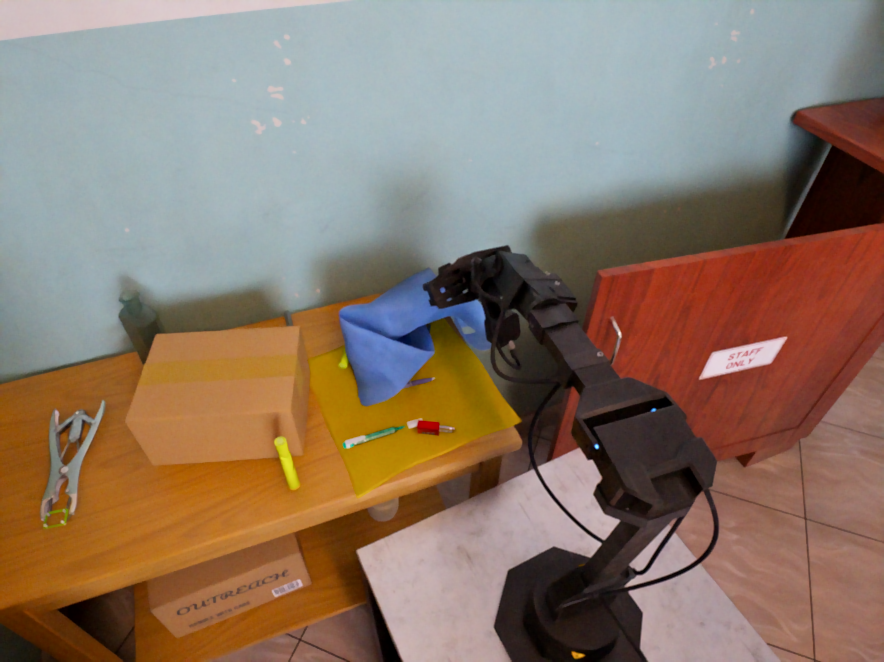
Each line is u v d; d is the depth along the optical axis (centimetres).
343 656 137.1
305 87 87.9
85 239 90.9
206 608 115.7
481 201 115.7
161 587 110.5
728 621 82.0
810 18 114.6
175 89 81.3
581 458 101.8
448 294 83.0
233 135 88.8
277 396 84.6
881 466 176.9
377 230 111.1
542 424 184.2
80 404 97.9
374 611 99.8
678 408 54.3
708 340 119.1
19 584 75.8
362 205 106.1
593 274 144.5
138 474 88.4
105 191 87.1
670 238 146.2
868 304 126.9
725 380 132.9
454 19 89.2
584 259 139.3
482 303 76.1
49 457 90.2
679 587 85.6
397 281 121.9
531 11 92.8
